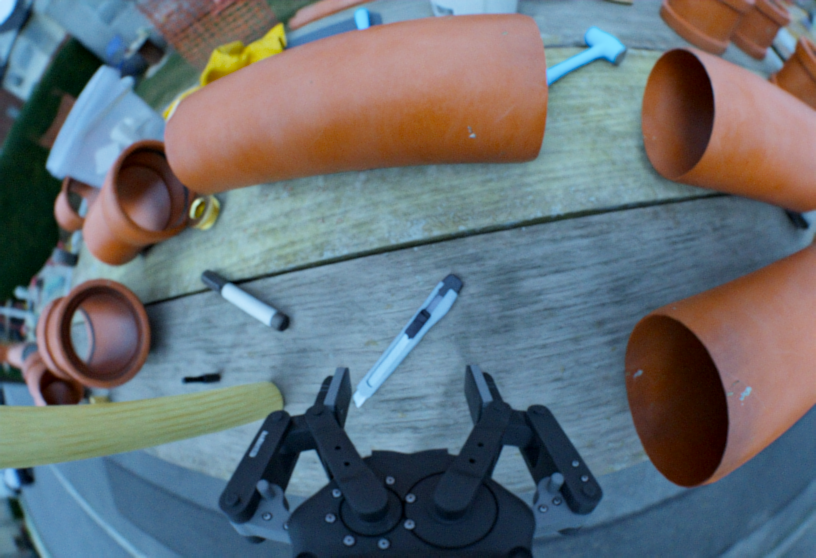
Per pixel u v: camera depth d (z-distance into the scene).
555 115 0.248
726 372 0.074
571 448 0.095
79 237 0.457
